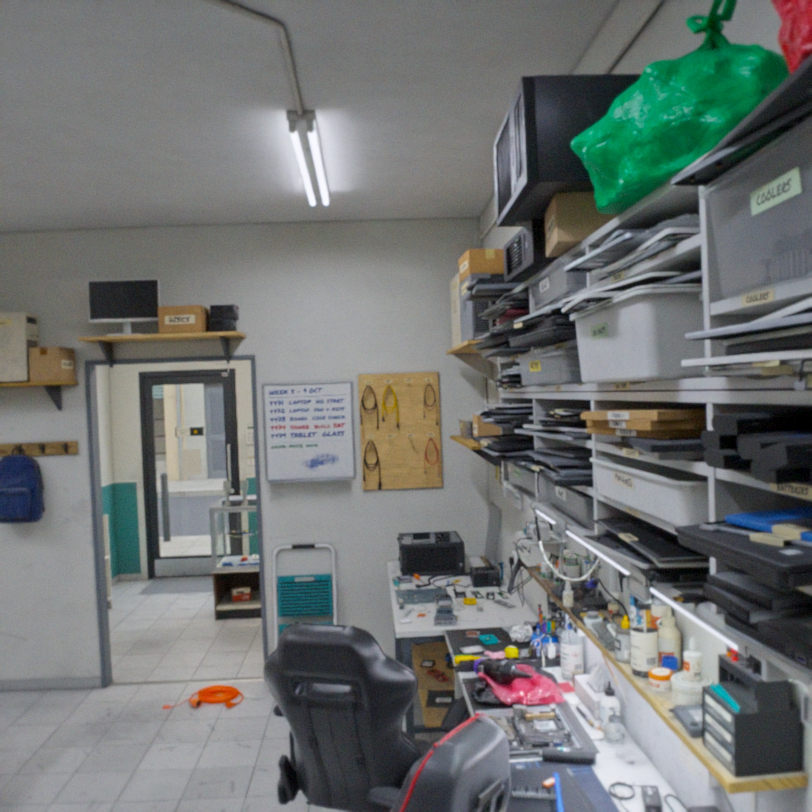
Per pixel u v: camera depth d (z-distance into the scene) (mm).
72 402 4810
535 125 1403
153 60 2449
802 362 648
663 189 1082
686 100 971
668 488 1074
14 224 4578
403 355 4915
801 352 681
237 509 6287
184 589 7357
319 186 3928
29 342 4639
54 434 4808
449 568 4499
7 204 4114
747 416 809
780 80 954
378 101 2895
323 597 4847
